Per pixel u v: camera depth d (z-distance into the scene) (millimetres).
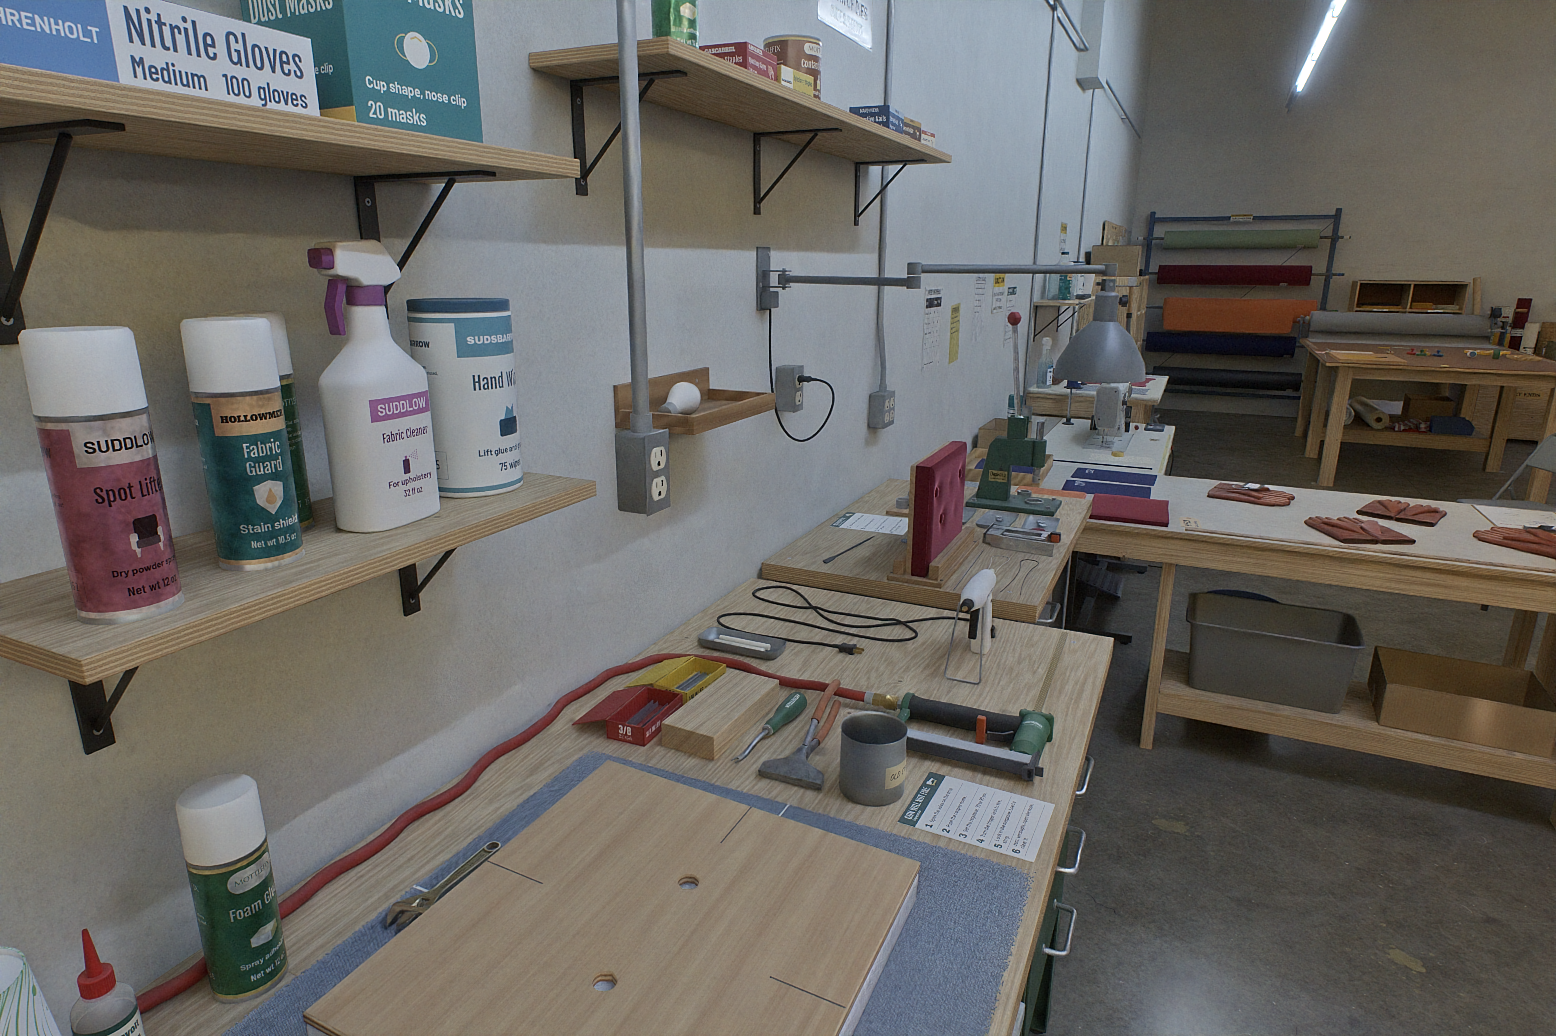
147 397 810
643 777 1085
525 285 1239
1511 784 2784
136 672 830
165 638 633
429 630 1154
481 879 906
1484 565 2445
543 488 1033
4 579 728
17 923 766
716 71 1210
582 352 1370
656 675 1455
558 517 1365
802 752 1221
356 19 756
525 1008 759
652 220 1497
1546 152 8160
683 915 869
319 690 1013
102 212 760
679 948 829
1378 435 7296
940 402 3319
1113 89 6369
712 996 778
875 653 1601
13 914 762
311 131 688
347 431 830
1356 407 7927
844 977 803
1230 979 2018
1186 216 9505
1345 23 8552
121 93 567
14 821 755
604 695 1441
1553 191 8204
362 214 985
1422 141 8519
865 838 1084
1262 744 3009
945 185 3041
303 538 843
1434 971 2044
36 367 593
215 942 822
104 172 758
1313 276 9150
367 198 988
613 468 1480
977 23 3163
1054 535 2161
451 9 838
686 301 1625
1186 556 2760
